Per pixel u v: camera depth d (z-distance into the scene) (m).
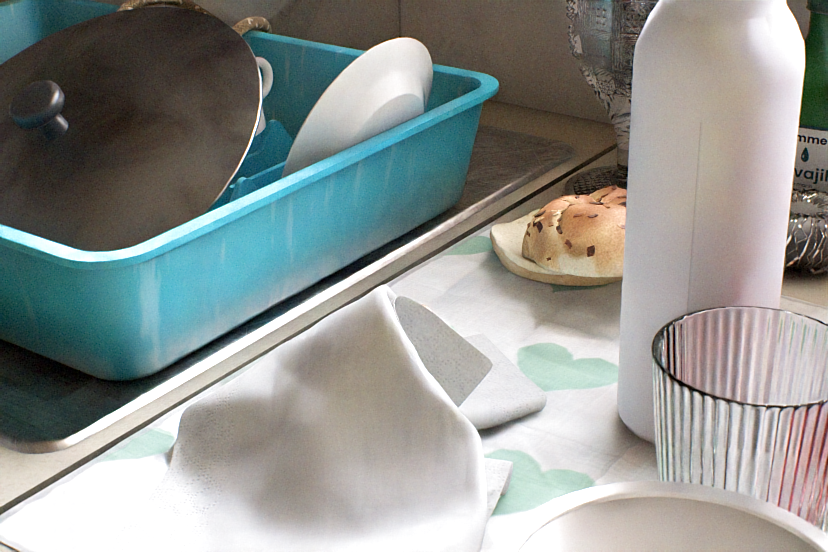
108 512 0.583
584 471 0.602
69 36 0.861
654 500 0.499
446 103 0.819
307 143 0.744
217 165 0.740
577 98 1.043
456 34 1.089
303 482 0.571
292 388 0.601
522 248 0.772
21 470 0.616
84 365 0.679
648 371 0.604
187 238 0.648
